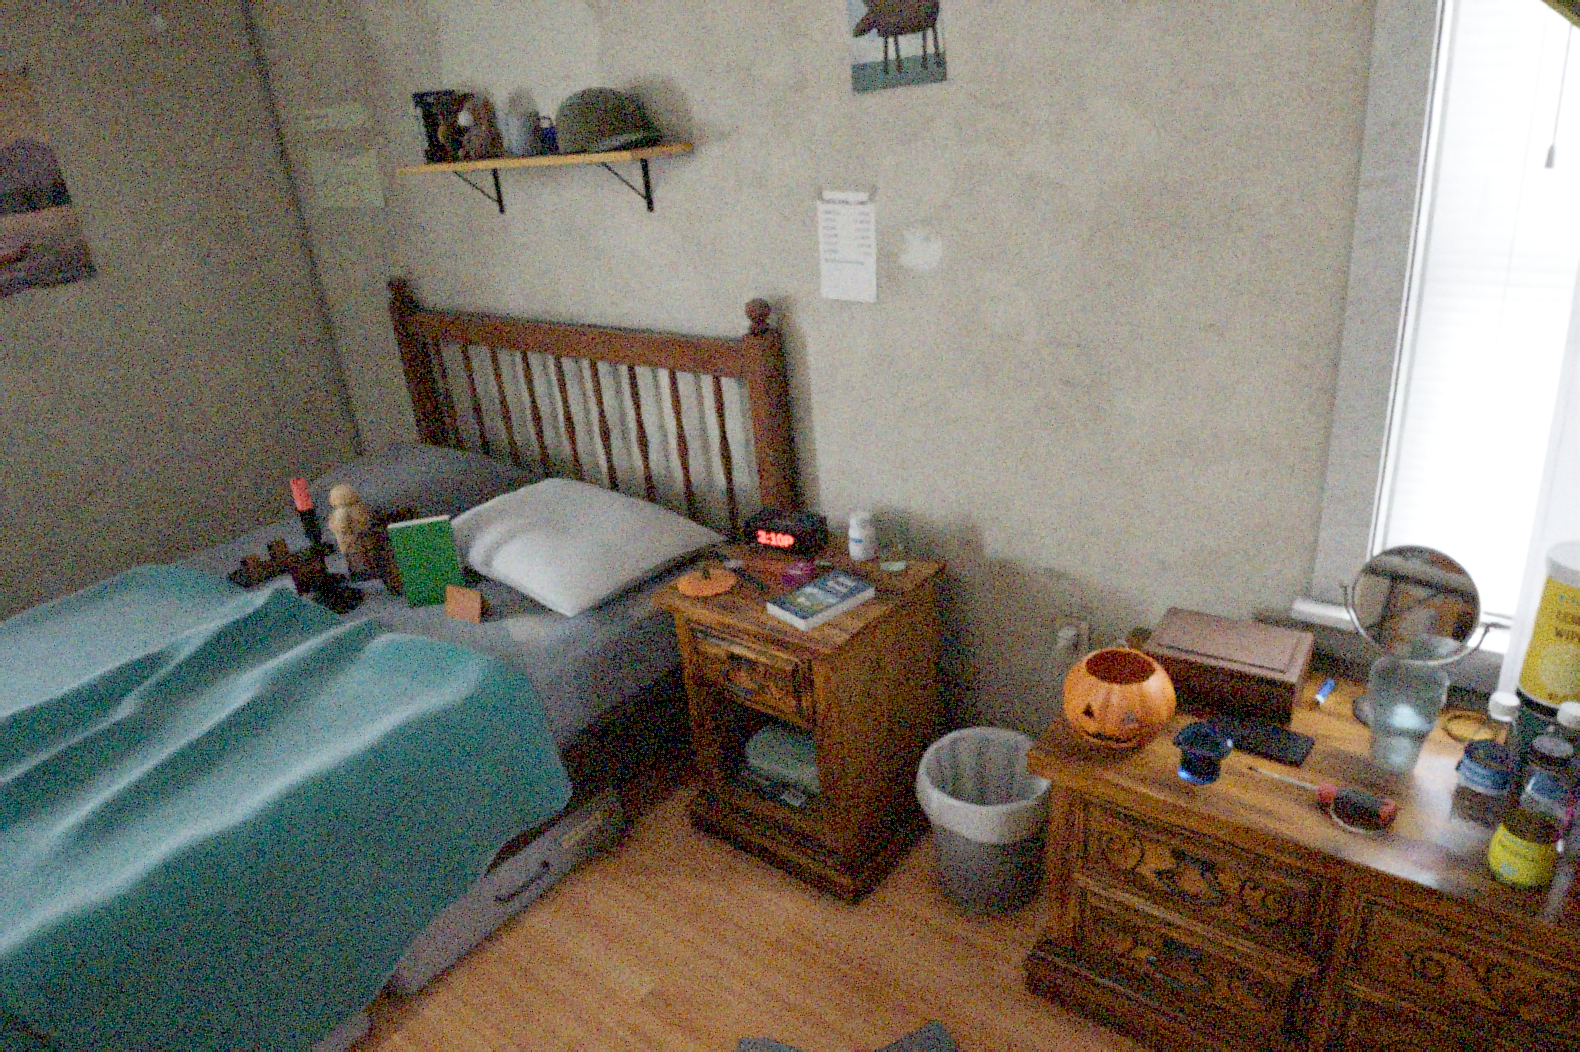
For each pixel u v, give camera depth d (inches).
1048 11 63.98
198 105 120.34
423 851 69.61
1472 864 49.50
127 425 120.92
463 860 72.05
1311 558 66.43
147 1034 56.35
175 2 116.03
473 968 76.43
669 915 79.91
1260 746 59.18
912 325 79.41
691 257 91.45
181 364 124.57
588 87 91.61
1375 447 60.80
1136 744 59.67
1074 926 65.72
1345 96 55.51
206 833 60.48
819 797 84.63
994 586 83.82
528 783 75.13
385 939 68.20
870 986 71.78
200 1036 58.68
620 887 83.27
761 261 86.54
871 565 80.96
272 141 128.08
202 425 127.93
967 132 70.56
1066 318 71.14
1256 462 66.43
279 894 61.76
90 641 87.51
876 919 77.59
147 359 121.35
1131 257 66.64
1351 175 56.80
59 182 110.47
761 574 81.27
